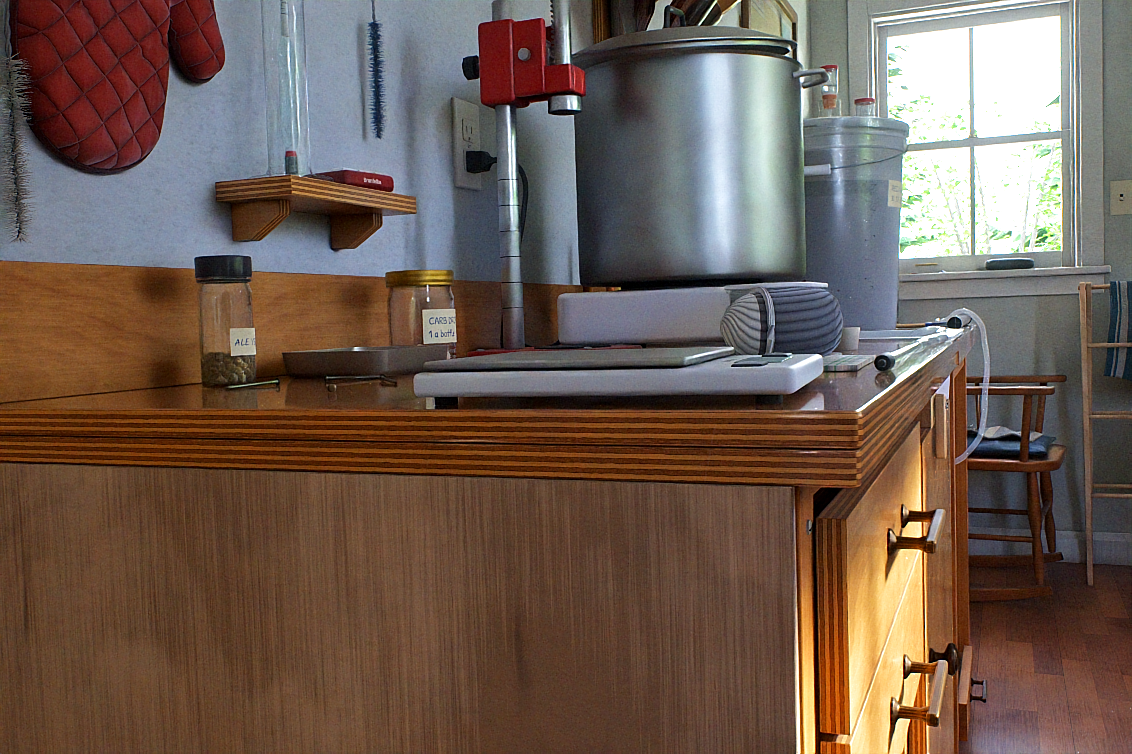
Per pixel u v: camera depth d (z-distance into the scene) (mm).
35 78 766
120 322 847
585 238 1375
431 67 1335
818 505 648
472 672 572
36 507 689
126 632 666
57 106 776
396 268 1254
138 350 865
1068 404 3699
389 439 584
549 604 552
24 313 765
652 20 2175
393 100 1251
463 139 1400
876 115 3935
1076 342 3677
